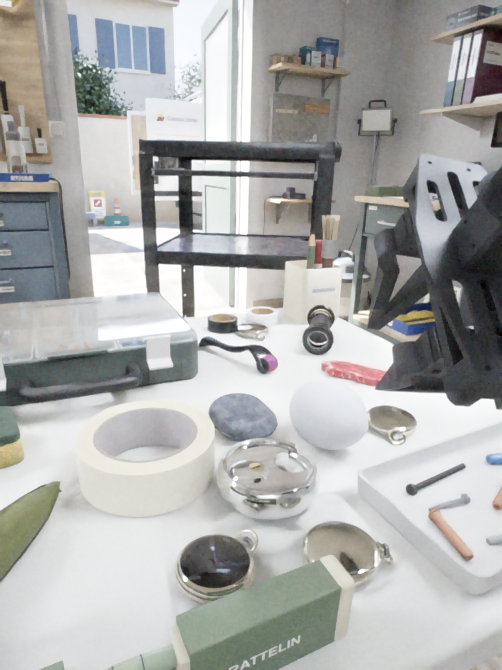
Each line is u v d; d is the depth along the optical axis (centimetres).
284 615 21.3
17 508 28.8
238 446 36.8
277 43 265.1
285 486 32.7
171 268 460.9
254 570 27.5
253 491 31.5
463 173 25.8
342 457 40.3
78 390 44.5
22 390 43.3
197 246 181.1
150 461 32.6
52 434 42.3
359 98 298.3
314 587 22.6
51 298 202.0
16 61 217.0
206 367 57.9
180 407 40.2
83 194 250.8
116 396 49.8
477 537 31.1
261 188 292.2
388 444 42.4
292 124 279.5
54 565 28.3
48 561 28.6
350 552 28.4
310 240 71.9
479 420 47.1
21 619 24.8
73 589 26.7
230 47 277.0
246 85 272.3
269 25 259.9
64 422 44.4
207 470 35.1
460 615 25.9
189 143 150.9
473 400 19.9
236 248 178.8
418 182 24.5
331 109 293.0
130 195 838.7
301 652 23.0
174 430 40.1
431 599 26.8
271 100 270.7
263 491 31.6
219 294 362.0
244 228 301.7
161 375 52.4
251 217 296.3
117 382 46.0
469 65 208.5
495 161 236.7
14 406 47.0
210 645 19.7
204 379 54.6
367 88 298.1
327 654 23.5
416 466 38.2
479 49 203.0
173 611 25.6
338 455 40.6
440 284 20.8
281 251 174.9
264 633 21.1
